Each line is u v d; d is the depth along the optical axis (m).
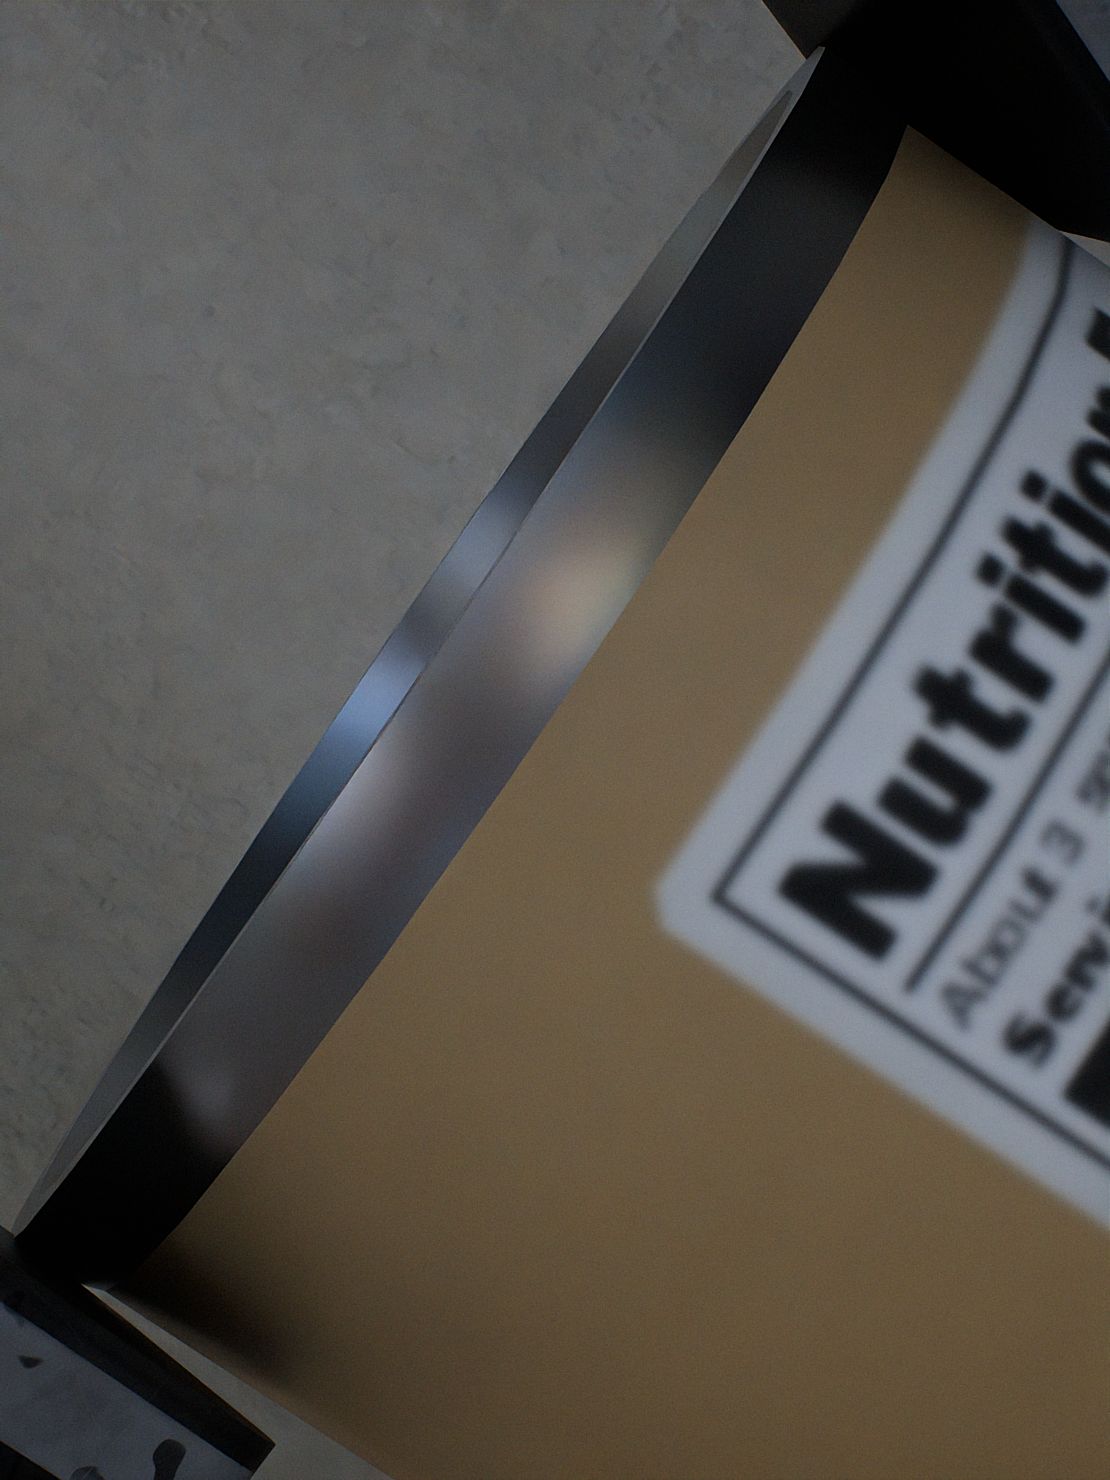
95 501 0.444
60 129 0.424
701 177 0.421
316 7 0.416
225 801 0.460
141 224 0.429
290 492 0.441
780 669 0.143
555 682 0.141
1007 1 0.158
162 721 0.456
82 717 0.457
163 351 0.435
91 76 0.421
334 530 0.443
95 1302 0.163
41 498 0.444
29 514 0.445
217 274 0.431
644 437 0.143
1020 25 0.159
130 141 0.424
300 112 0.421
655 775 0.142
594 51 0.415
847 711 0.143
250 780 0.458
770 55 0.414
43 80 0.422
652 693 0.142
